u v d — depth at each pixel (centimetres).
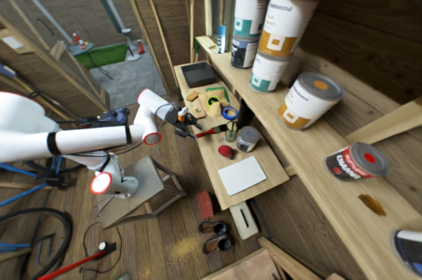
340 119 31.9
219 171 57.2
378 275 15.5
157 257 102.2
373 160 18.8
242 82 42.6
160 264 99.5
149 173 77.3
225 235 106.6
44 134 27.6
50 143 27.4
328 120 35.3
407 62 18.5
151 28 136.7
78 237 108.3
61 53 138.2
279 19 22.6
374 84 23.3
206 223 111.9
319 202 22.2
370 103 24.9
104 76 279.5
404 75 19.3
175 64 185.5
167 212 123.3
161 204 127.5
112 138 37.1
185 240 109.9
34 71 124.6
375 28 20.7
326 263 52.0
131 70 290.8
